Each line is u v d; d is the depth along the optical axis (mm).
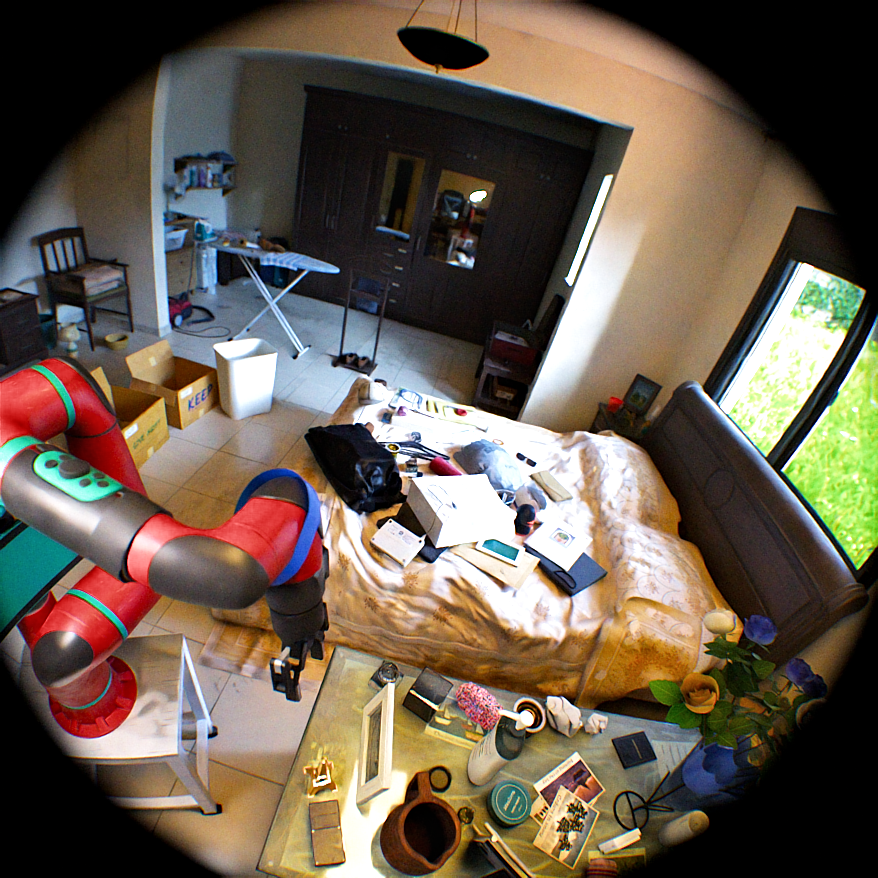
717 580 1802
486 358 3752
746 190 2431
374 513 1821
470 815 729
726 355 2460
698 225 2618
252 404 2981
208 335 3996
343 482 1775
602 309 3043
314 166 4655
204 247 4860
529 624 1530
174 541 380
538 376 3418
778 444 1889
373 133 4381
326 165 4633
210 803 1063
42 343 2950
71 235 3109
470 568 1628
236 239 3721
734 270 2549
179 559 376
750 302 2309
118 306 3654
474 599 1538
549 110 4155
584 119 4075
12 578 528
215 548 390
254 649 1681
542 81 2334
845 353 1570
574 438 2726
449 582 1553
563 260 4452
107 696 769
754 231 2384
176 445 2600
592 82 2285
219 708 1460
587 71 2254
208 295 4898
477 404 4076
